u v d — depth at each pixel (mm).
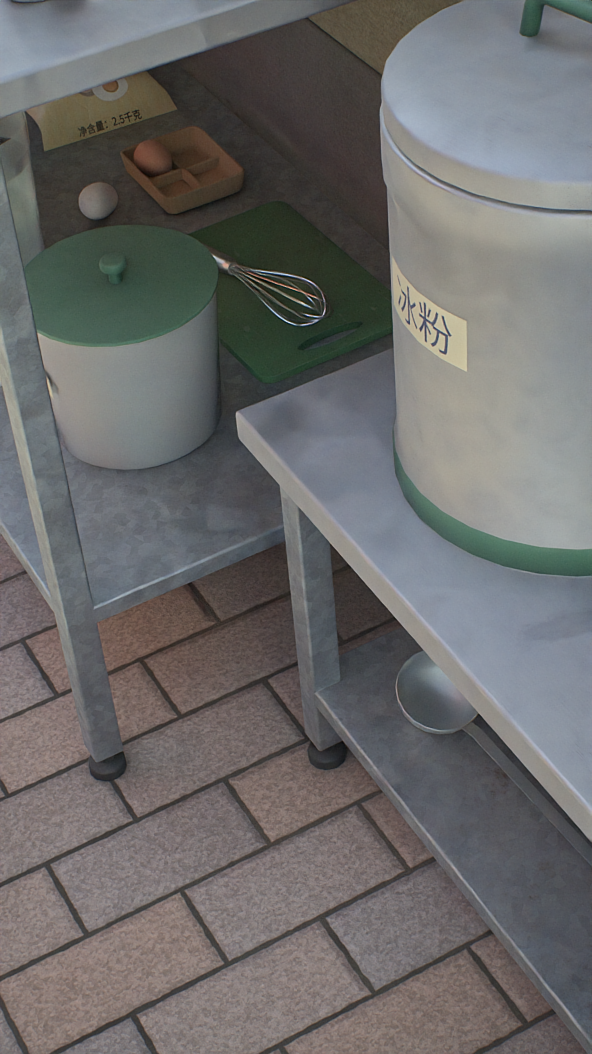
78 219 2220
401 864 1768
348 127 2186
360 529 1448
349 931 1715
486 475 1356
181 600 2060
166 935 1726
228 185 2217
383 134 1269
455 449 1362
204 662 1986
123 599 1732
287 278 2078
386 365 1603
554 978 1523
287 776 1859
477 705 1332
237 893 1756
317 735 1824
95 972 1702
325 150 2270
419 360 1344
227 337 2003
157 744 1904
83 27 1386
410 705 1740
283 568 2086
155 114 2390
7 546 2148
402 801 1673
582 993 1511
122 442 1831
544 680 1315
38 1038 1654
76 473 1866
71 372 1777
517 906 1579
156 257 1832
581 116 1197
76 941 1729
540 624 1357
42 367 1524
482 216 1200
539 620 1360
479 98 1224
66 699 1960
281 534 1789
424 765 1702
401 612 1398
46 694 1968
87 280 1811
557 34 1279
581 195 1164
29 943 1731
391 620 2012
